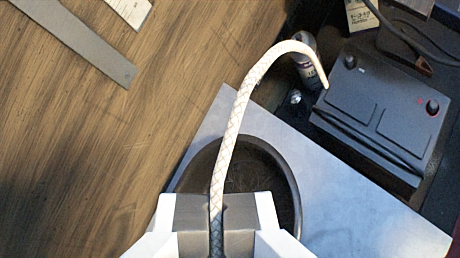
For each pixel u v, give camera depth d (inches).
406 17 33.57
